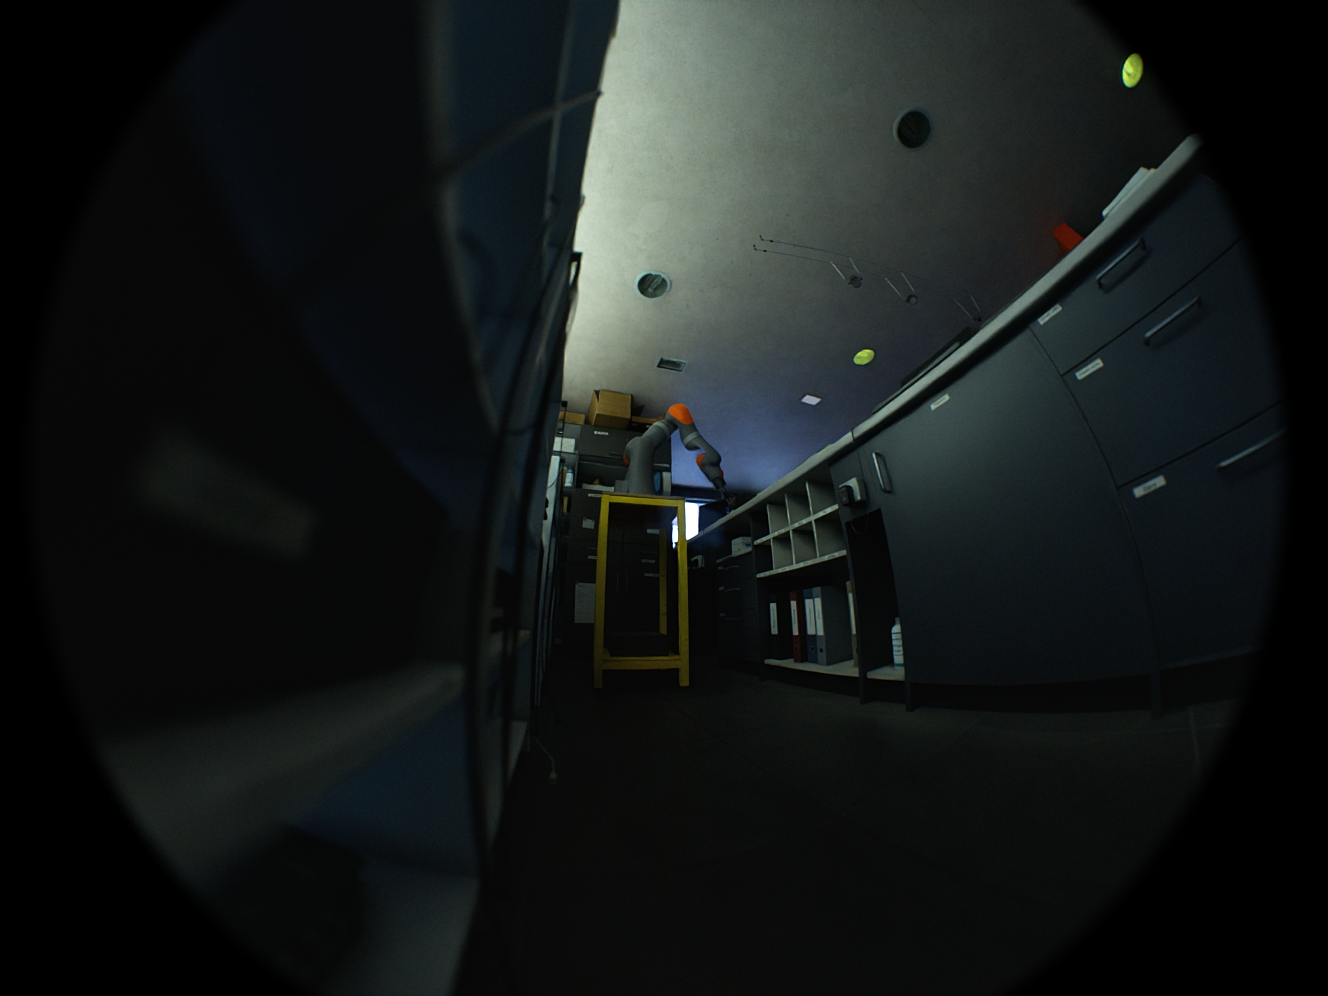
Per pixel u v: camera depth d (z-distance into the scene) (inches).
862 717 25.74
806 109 33.73
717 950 4.19
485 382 8.71
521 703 23.31
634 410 113.46
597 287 73.20
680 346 92.45
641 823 12.95
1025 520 17.29
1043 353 15.73
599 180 48.82
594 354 95.18
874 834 8.80
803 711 31.68
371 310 5.32
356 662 4.52
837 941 3.53
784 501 59.66
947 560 24.42
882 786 12.87
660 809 14.52
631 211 55.37
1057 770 6.13
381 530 5.72
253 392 2.12
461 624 9.53
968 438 23.62
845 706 30.41
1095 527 11.33
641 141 42.00
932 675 22.53
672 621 91.81
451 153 3.33
